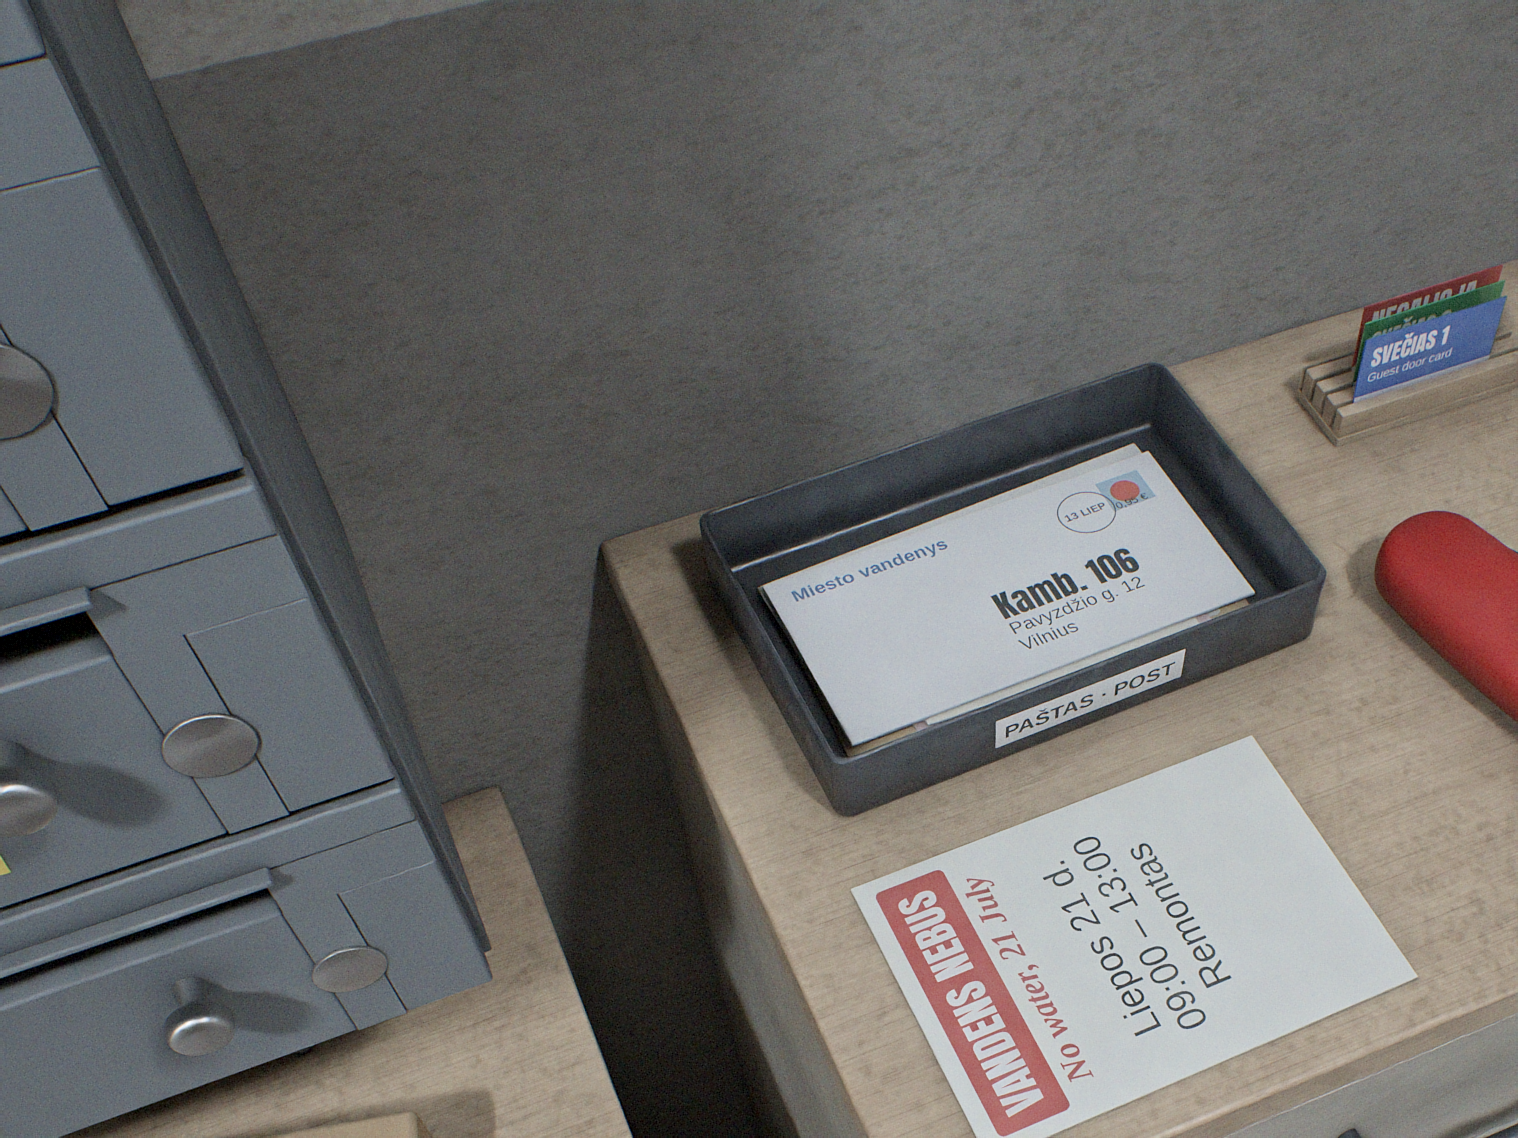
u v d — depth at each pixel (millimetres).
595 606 919
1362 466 911
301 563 492
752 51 702
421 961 643
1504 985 749
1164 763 809
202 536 451
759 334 819
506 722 962
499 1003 922
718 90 709
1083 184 827
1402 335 881
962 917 763
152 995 594
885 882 772
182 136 635
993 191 809
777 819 791
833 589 844
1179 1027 735
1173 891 771
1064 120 793
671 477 868
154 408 416
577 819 1059
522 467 824
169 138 598
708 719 820
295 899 584
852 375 864
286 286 700
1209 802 796
